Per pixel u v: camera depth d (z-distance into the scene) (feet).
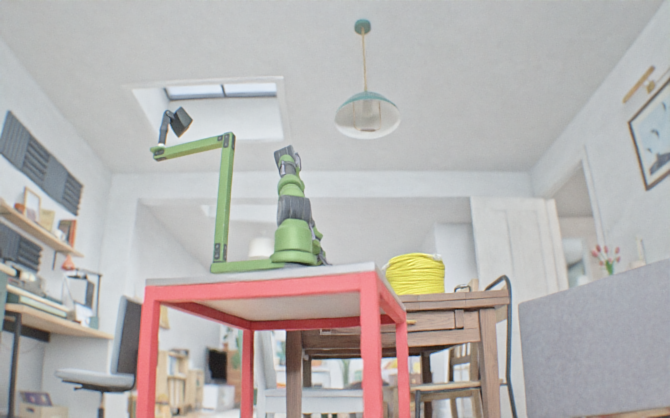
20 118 8.815
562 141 12.387
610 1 7.629
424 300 4.755
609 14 7.957
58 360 9.224
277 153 4.726
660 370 3.579
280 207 3.852
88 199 12.394
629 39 8.565
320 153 13.412
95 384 7.143
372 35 8.886
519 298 12.416
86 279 9.865
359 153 13.469
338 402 4.812
